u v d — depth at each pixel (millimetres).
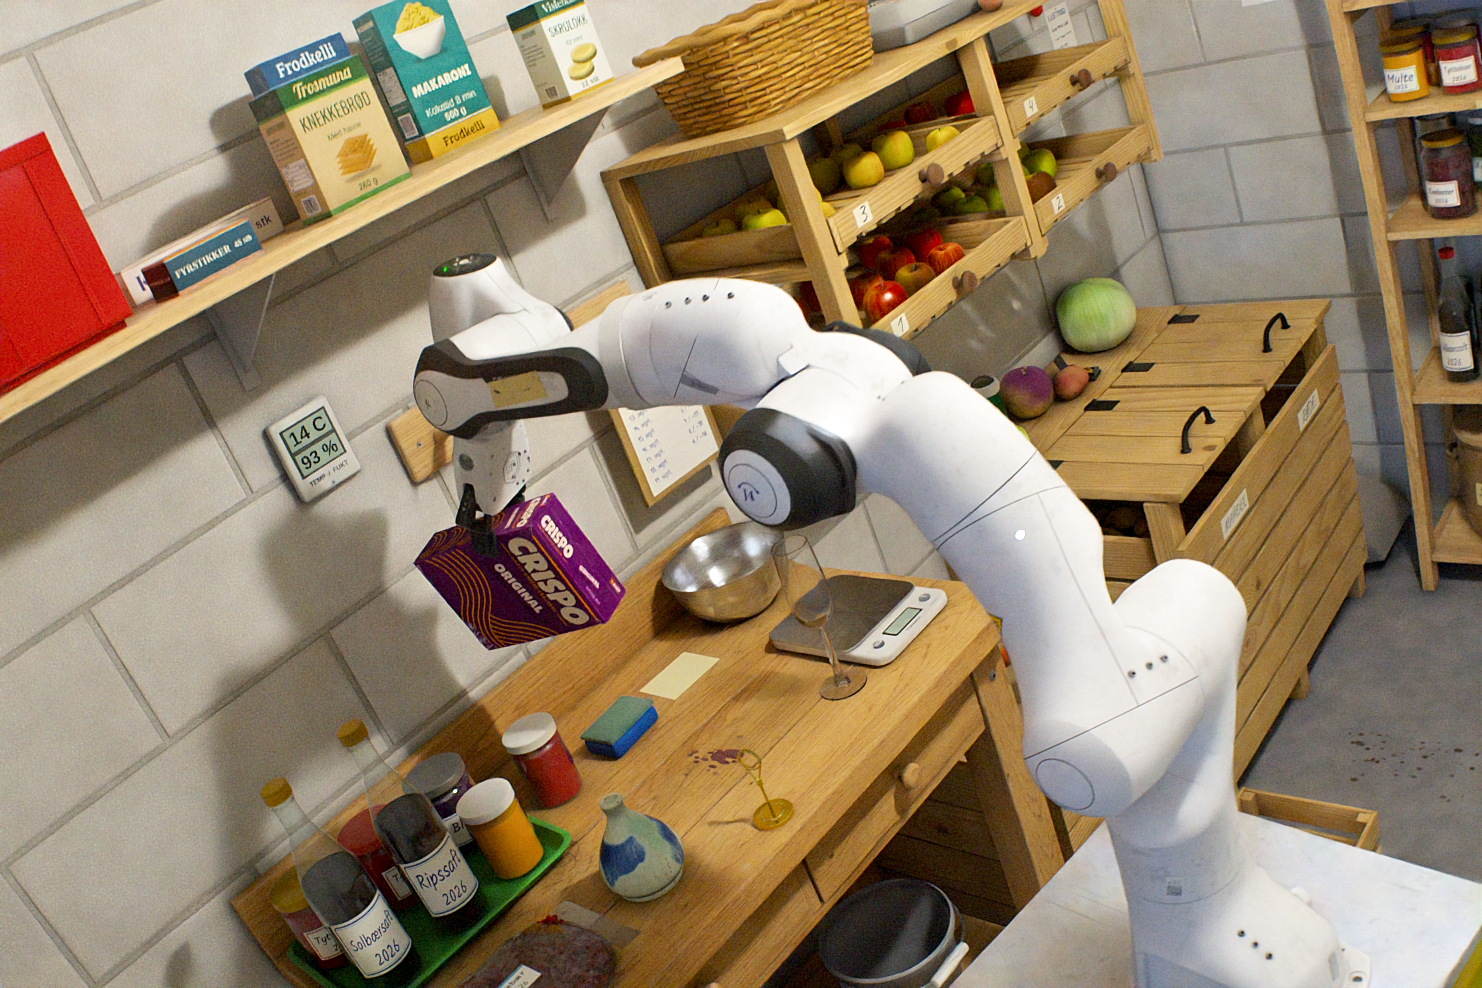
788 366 1027
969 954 2108
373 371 1643
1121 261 2960
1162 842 977
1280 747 2481
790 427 971
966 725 1723
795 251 1748
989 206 2210
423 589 1713
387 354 1656
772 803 1476
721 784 1562
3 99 1289
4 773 1330
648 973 1301
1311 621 2539
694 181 2014
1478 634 2523
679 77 1752
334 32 1569
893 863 2363
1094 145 2359
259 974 1559
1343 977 1007
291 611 1578
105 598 1412
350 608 1640
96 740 1407
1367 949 1040
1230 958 992
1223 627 960
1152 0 2764
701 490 2059
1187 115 2864
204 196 1467
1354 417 2982
